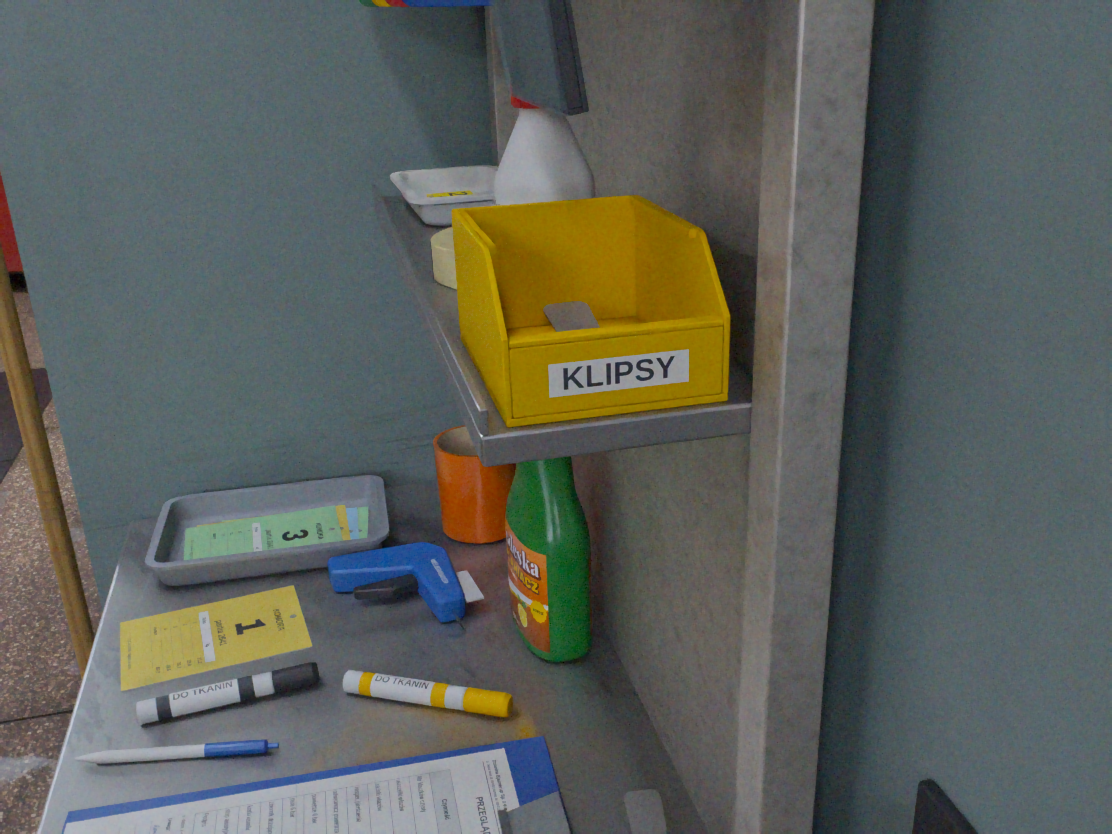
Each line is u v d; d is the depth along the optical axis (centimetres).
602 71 68.1
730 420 46.0
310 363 107.5
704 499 58.7
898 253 42.5
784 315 41.5
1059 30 32.1
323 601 92.5
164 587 95.7
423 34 98.5
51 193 96.1
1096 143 31.1
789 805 51.2
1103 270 31.5
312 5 95.4
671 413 45.3
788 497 44.5
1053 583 35.5
